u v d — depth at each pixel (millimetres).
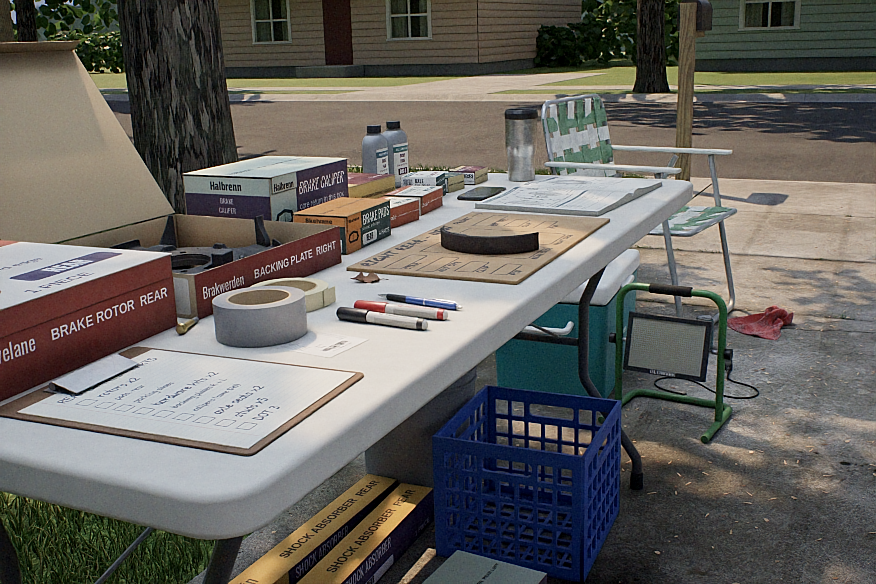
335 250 1601
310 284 1401
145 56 4227
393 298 1373
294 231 1648
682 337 2753
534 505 2012
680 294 2730
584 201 2055
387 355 1144
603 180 2334
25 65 1665
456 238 1638
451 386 2274
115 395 1029
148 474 848
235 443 897
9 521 2302
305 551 2010
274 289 1265
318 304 1346
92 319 1147
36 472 888
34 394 1042
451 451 2057
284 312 1190
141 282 1216
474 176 2392
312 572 1930
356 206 1748
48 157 1600
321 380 1055
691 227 3471
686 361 2745
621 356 2879
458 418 2182
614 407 2194
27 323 1054
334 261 1601
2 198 1490
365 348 1172
